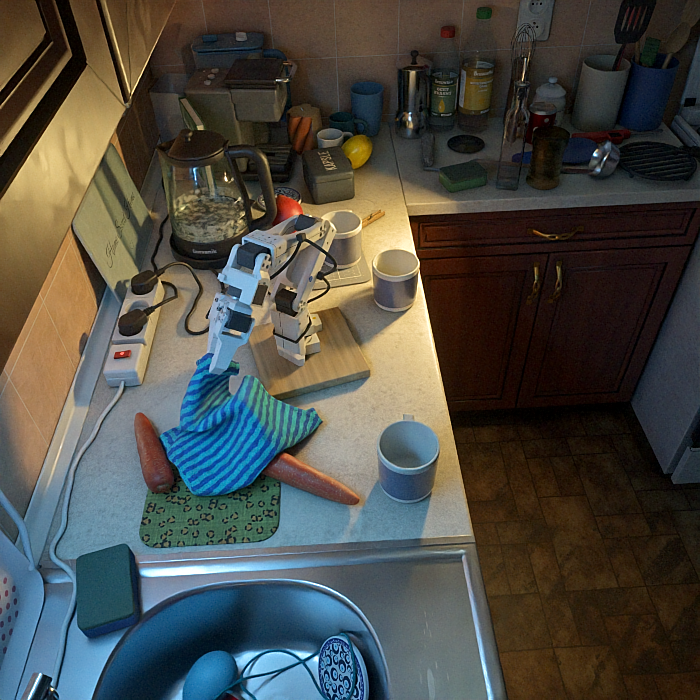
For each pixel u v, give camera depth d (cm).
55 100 29.5
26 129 27.3
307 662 89.0
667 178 145.6
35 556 84.3
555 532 179.2
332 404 102.4
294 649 89.9
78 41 32.2
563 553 174.6
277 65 140.7
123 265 121.8
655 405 186.8
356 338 113.2
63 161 29.3
